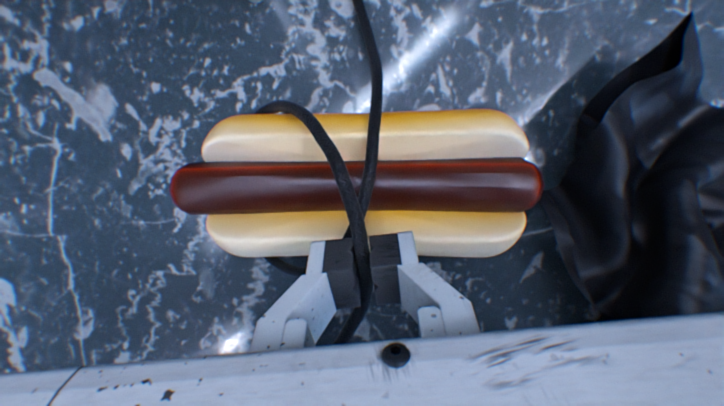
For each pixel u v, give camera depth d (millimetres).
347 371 73
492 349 73
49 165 195
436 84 180
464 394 66
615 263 153
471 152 145
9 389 81
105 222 198
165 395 75
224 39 183
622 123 153
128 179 194
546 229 186
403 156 151
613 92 155
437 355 73
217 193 145
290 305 99
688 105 171
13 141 195
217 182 144
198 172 144
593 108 155
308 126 129
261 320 96
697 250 137
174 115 189
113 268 201
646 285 152
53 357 209
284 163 152
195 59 185
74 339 207
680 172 149
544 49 176
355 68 181
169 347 204
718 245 173
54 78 190
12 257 203
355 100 183
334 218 155
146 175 193
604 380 65
